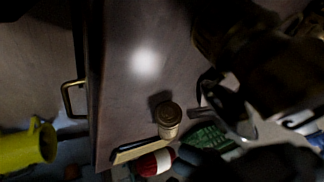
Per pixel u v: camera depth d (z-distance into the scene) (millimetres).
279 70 64
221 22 88
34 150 989
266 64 68
